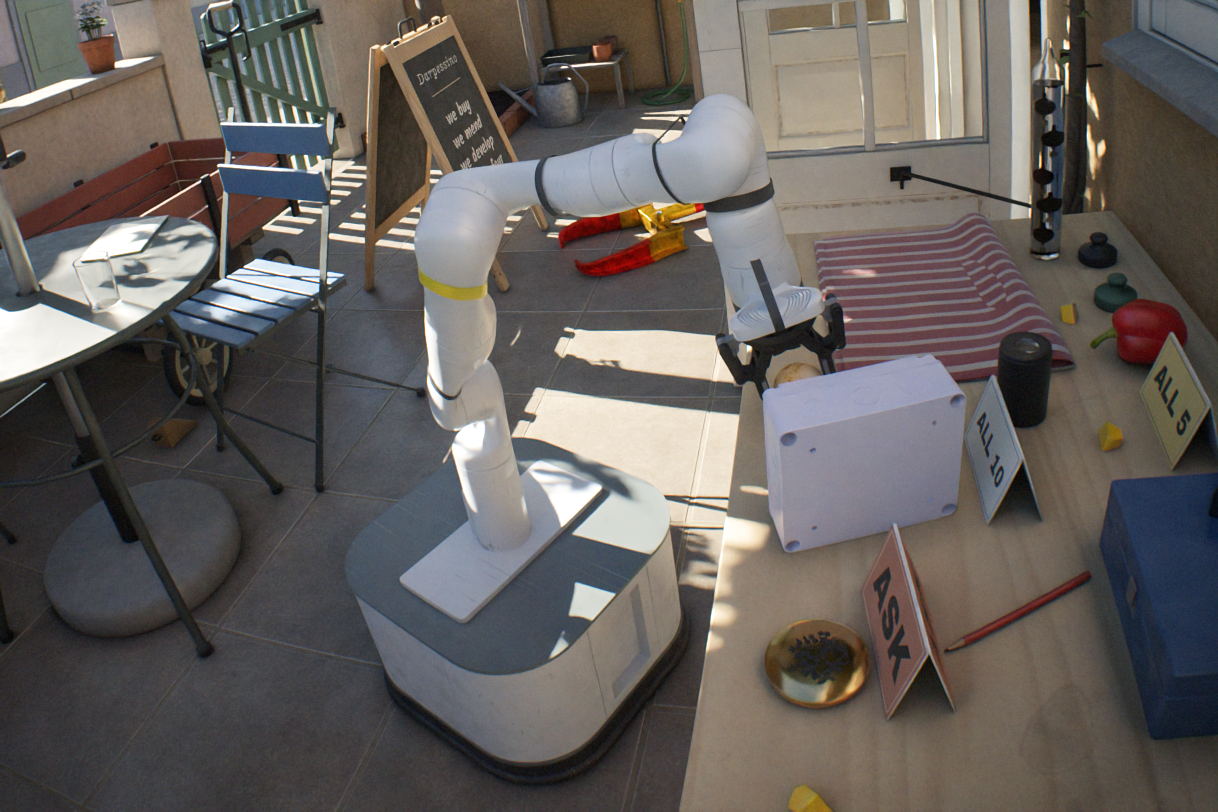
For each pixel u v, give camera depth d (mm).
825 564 656
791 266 782
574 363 2291
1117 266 1015
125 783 1081
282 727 1208
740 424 872
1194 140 914
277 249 2888
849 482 657
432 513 1344
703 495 1687
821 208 1863
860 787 448
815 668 541
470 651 1042
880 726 491
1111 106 1215
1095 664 489
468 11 5310
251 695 1278
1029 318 909
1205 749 394
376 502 1805
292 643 1401
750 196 750
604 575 1156
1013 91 1669
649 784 1051
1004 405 703
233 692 1285
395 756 1144
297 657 1366
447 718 1136
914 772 449
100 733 1181
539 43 5249
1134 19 1098
